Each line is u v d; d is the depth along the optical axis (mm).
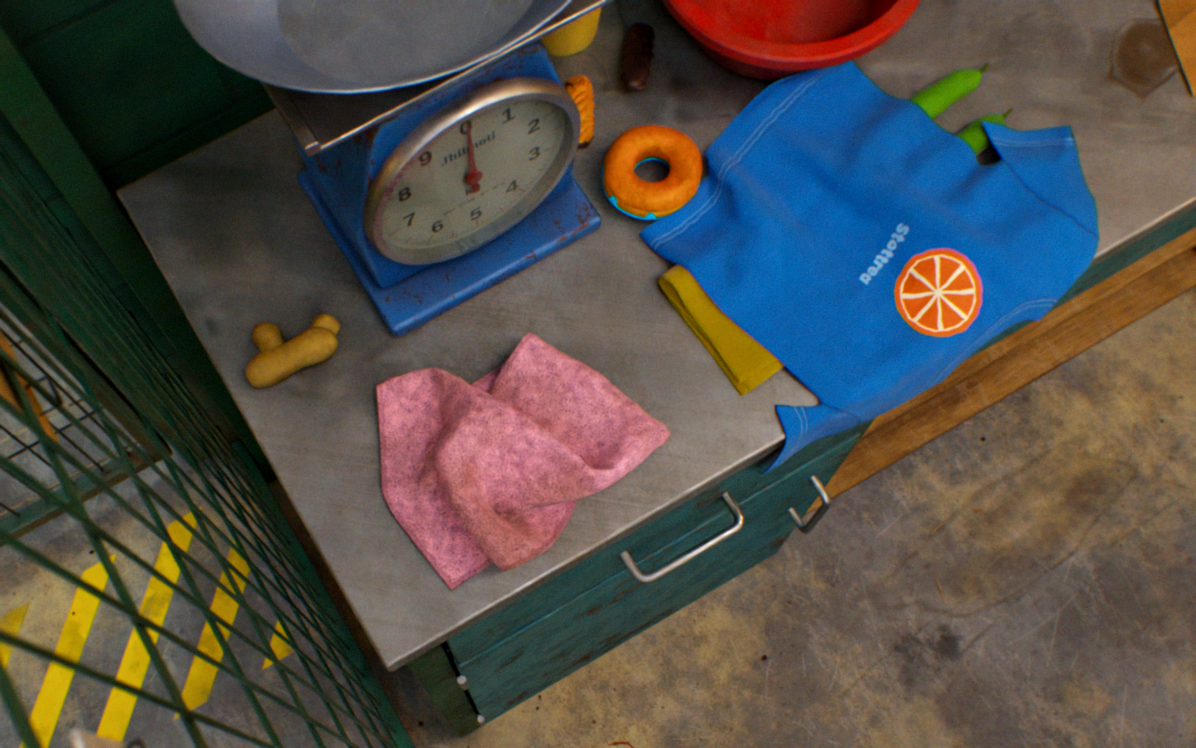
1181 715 1854
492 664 1338
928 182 1127
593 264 1138
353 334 1127
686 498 1089
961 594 1914
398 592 1060
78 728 1902
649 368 1108
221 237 1158
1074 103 1167
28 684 1923
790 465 1242
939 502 1955
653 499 1075
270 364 1090
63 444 2030
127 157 1249
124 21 1093
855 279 1122
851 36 1095
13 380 577
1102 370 2007
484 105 913
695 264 1107
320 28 864
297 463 1094
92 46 1098
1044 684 1873
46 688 1919
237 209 1165
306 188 1148
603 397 1072
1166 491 1948
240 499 1994
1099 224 1132
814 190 1148
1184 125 1157
